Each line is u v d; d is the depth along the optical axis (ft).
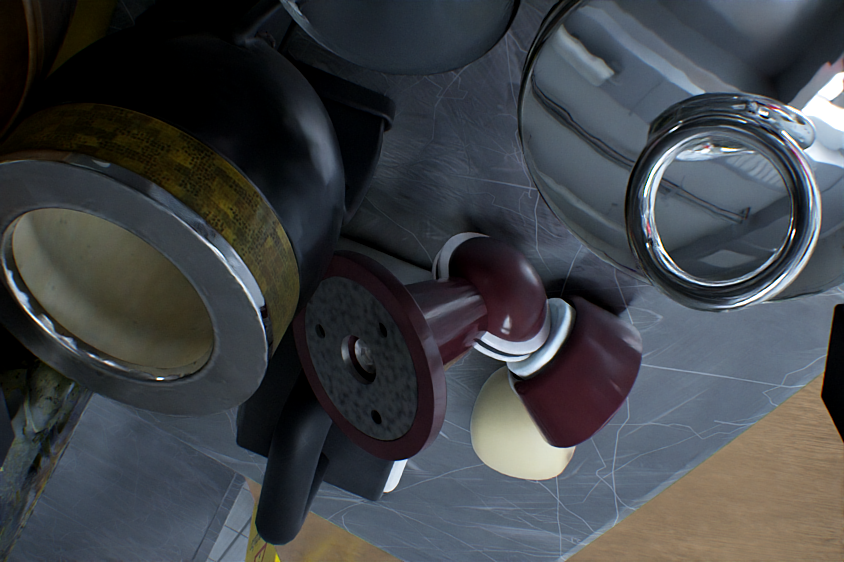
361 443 1.094
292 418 1.147
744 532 4.150
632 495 1.418
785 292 0.826
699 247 0.812
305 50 1.084
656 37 0.706
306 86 0.947
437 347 0.979
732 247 0.802
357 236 1.244
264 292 0.851
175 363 0.966
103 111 0.833
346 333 1.049
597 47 0.729
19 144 0.830
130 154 0.806
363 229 1.233
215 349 0.889
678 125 0.720
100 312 0.996
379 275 0.987
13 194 0.833
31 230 0.942
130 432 5.626
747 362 1.190
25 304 0.937
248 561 6.968
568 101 0.765
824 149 0.718
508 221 1.158
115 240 1.058
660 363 1.234
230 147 0.846
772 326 1.142
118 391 0.982
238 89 0.869
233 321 0.856
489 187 1.134
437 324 1.046
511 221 1.157
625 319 1.203
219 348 0.887
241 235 0.831
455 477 1.512
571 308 1.151
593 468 1.404
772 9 0.669
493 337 1.112
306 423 1.144
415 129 1.111
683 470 1.355
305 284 0.926
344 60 1.078
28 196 0.829
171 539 5.417
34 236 0.952
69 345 0.960
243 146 0.852
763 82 0.699
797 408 3.598
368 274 0.992
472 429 1.288
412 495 1.577
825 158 0.722
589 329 1.122
